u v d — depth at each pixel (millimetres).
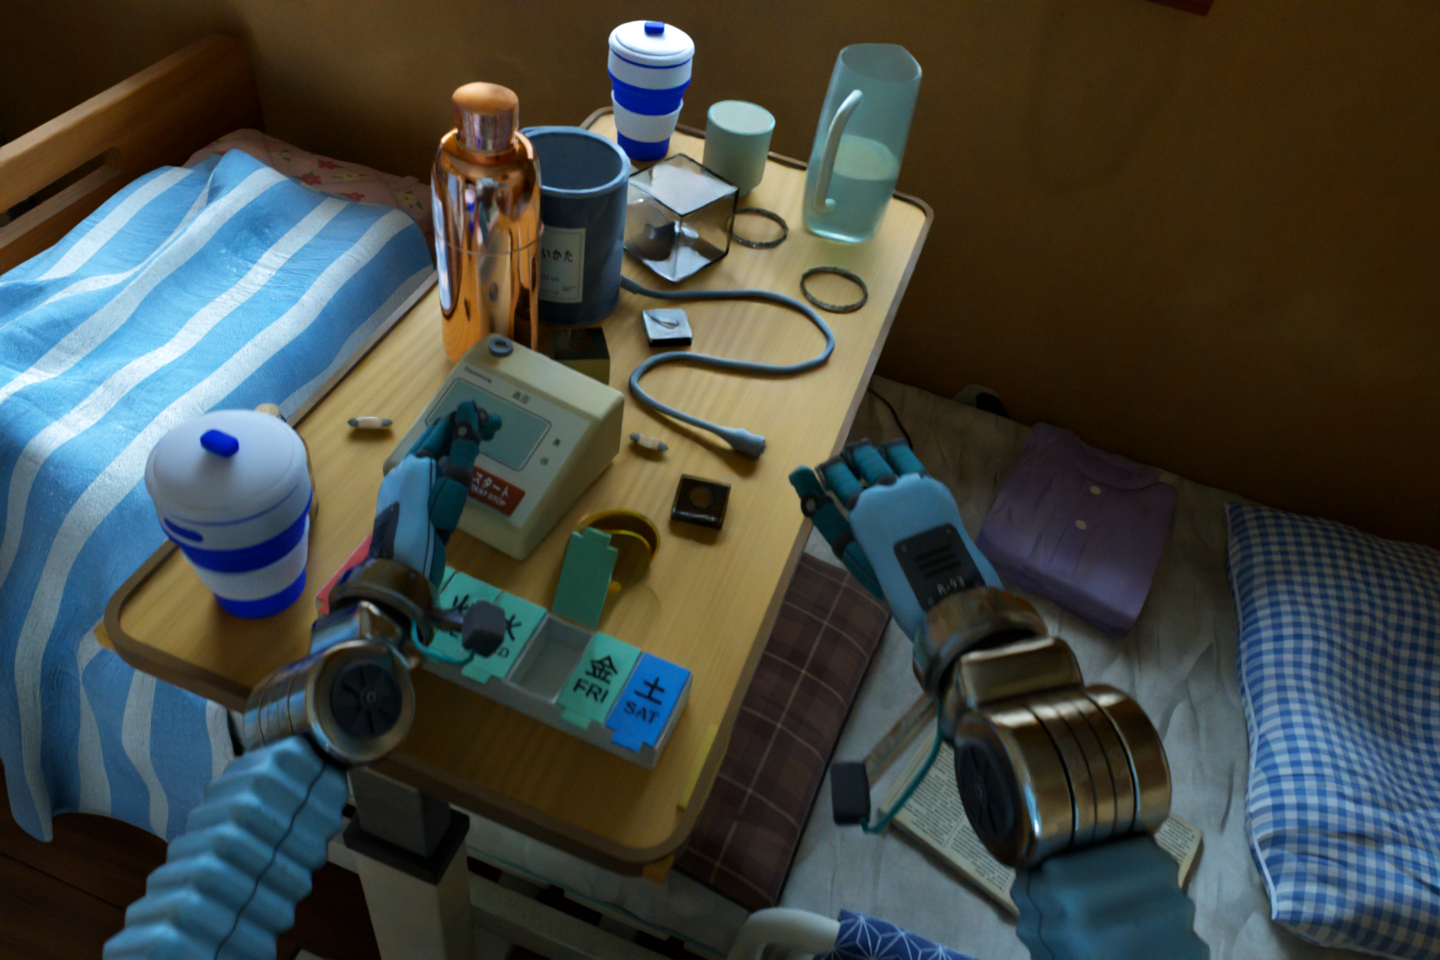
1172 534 1363
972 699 456
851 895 979
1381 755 1067
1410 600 1167
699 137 1184
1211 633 1258
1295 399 1411
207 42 1506
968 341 1531
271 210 1316
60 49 1780
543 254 866
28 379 1082
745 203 1102
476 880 1072
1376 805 995
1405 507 1459
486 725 649
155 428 1061
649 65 1041
